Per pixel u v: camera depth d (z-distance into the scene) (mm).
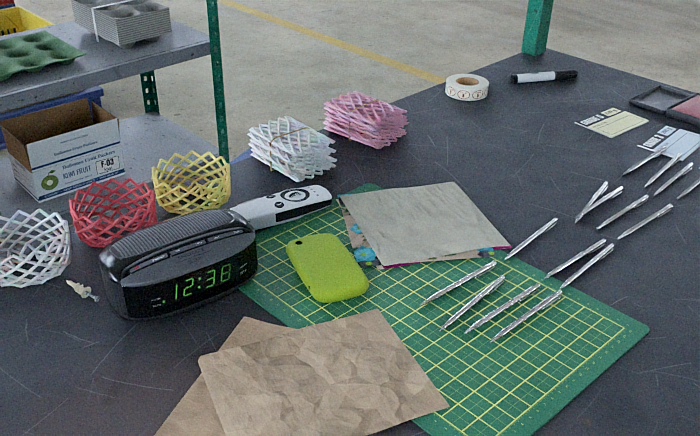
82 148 2410
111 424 724
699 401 758
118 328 842
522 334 837
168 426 720
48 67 2241
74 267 938
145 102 2961
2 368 787
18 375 778
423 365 794
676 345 829
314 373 781
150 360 799
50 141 2323
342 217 1039
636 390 770
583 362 800
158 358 802
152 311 844
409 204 1062
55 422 725
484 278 924
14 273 927
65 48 2293
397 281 917
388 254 958
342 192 1102
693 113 1320
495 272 935
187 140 2779
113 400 750
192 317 860
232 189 1106
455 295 895
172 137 2799
